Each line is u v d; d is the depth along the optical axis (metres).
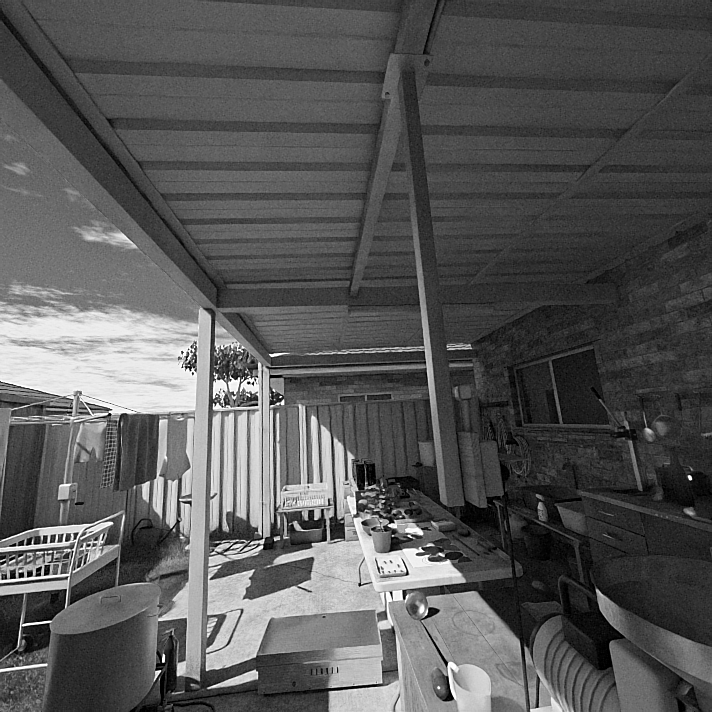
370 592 2.815
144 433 2.960
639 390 2.523
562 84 1.127
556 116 1.233
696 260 2.112
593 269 2.705
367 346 4.940
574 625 0.587
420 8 0.737
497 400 4.573
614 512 2.125
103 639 1.379
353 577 3.100
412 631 1.135
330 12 0.865
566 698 0.568
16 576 1.991
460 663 0.977
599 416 3.009
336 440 4.817
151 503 4.420
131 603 1.548
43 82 0.890
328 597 2.774
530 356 3.825
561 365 3.460
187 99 1.062
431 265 0.756
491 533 4.016
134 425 2.823
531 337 3.787
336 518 4.606
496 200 1.705
